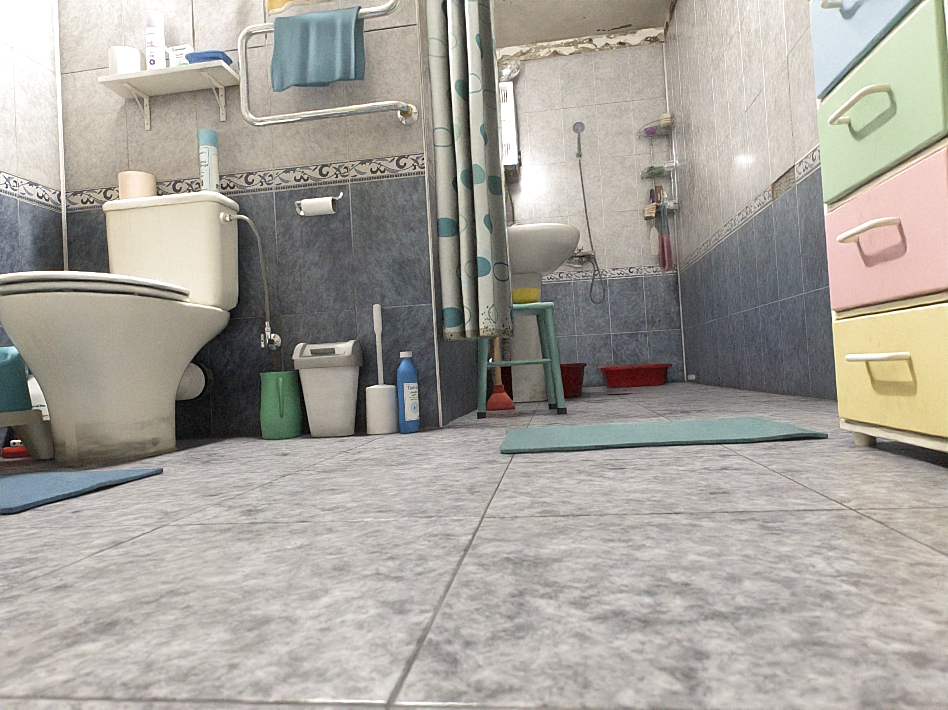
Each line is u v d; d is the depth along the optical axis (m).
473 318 1.912
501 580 0.508
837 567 0.493
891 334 0.935
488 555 0.578
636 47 4.534
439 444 1.486
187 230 1.849
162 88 2.011
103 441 1.501
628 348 4.509
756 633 0.385
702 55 3.463
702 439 1.229
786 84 2.303
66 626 0.462
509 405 2.597
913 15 0.834
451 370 2.149
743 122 2.824
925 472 0.839
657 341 4.481
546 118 4.621
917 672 0.328
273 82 1.899
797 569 0.494
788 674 0.334
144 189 1.928
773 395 2.561
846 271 1.066
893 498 0.706
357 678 0.357
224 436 2.006
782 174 2.395
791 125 2.281
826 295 2.074
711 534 0.604
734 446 1.180
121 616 0.476
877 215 0.955
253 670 0.374
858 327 1.036
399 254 1.933
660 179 4.495
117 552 0.666
